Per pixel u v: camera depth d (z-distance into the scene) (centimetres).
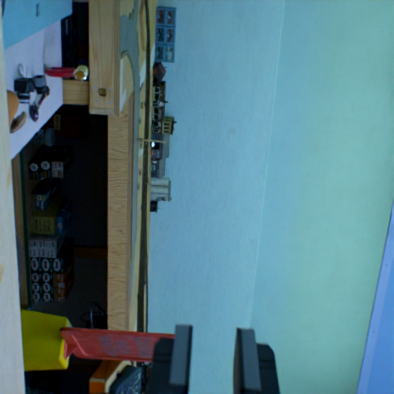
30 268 286.5
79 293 350.3
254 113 305.8
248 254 335.6
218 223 329.1
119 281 246.6
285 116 308.3
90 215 331.6
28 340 129.4
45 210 280.0
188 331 22.8
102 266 343.3
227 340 357.2
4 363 86.9
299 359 363.6
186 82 300.8
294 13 289.4
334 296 346.8
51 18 153.0
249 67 297.3
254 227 329.4
